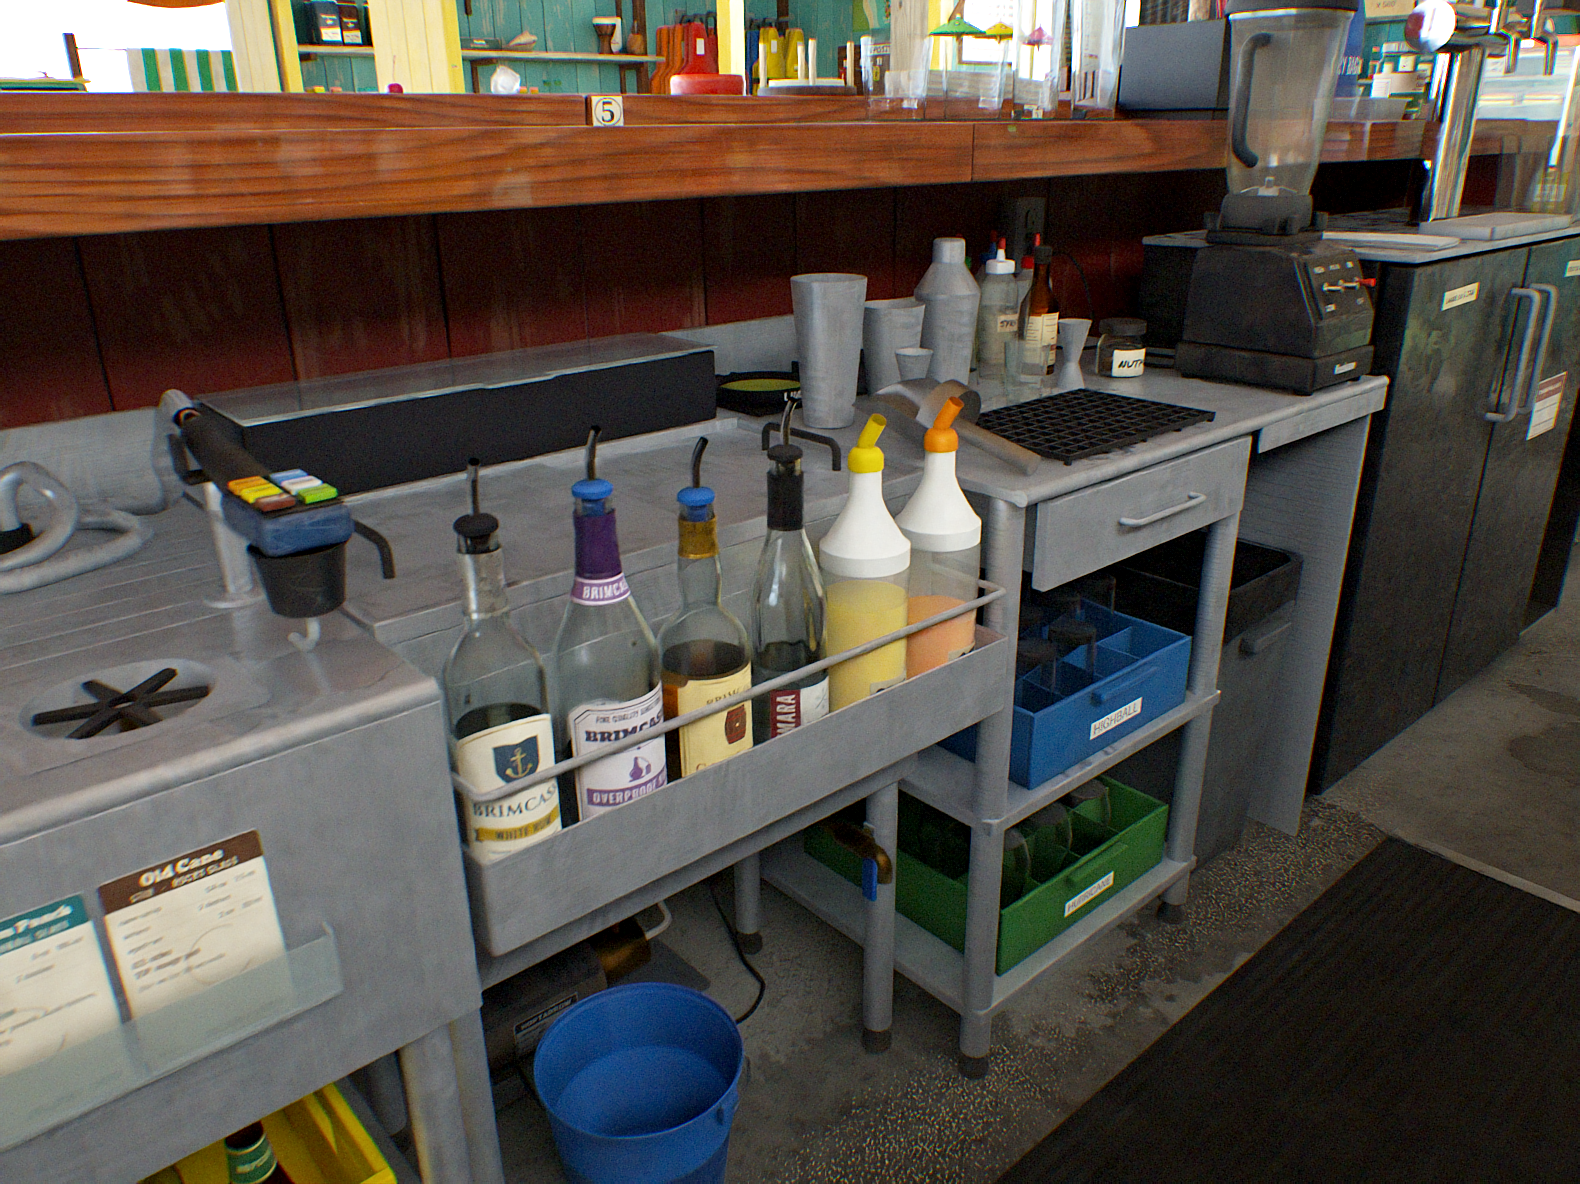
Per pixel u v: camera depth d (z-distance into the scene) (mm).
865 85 5474
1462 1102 1412
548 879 881
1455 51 1856
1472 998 1581
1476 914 1748
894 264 1841
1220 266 1590
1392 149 1972
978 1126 1396
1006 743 1292
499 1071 1435
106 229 771
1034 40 1683
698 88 1548
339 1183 1067
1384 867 1862
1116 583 1758
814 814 1251
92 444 1142
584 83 5181
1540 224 1909
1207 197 2379
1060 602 1696
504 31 4879
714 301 1627
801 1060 1500
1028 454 1208
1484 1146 1349
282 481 792
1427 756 2196
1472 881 1825
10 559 951
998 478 1210
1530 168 2510
